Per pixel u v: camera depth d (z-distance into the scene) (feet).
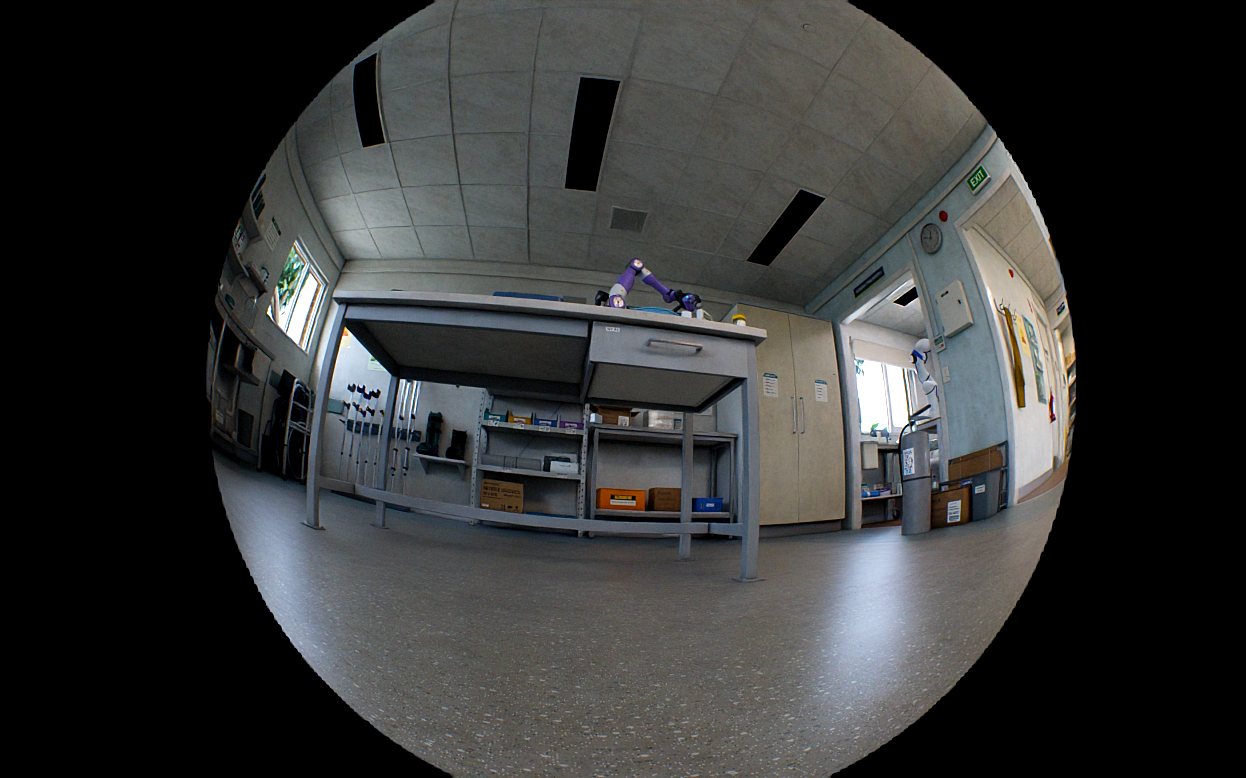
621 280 5.513
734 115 7.288
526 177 9.410
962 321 7.072
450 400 11.607
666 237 11.985
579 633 1.826
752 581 3.556
